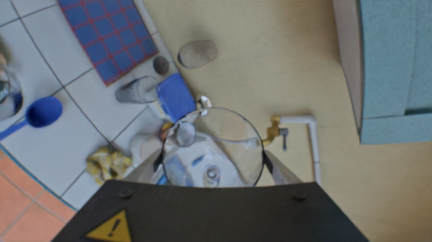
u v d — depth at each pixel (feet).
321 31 1.294
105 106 1.379
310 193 0.245
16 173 1.965
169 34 1.921
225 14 1.535
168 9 1.722
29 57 0.876
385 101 0.567
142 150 1.426
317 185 0.264
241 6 1.434
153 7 1.773
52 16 1.002
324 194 0.239
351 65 0.810
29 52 0.875
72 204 1.010
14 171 1.943
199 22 1.686
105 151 1.252
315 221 0.187
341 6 0.776
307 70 1.547
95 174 1.126
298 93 1.732
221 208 0.216
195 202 0.224
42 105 0.943
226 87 2.070
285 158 2.450
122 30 1.487
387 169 1.805
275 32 1.460
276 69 1.674
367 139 0.700
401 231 2.578
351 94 0.931
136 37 1.617
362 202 2.423
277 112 1.992
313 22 1.279
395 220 2.406
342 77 1.438
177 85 1.699
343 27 0.868
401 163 1.659
